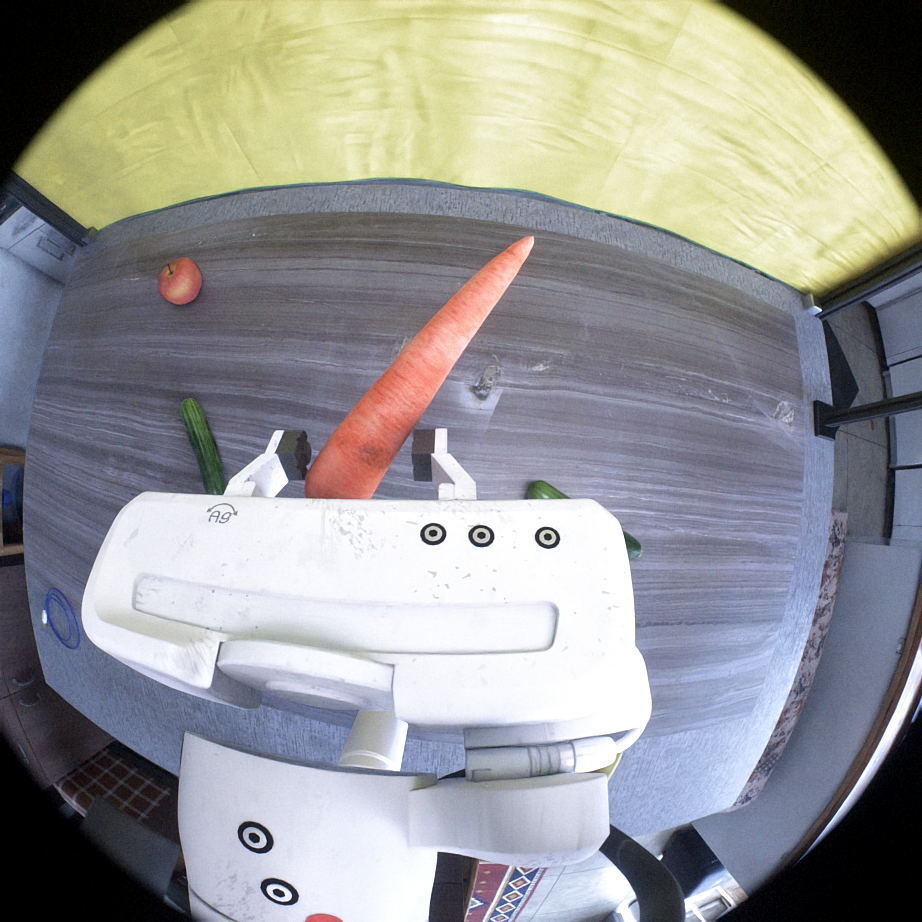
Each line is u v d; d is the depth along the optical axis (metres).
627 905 1.038
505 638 0.102
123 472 0.429
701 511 0.433
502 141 0.365
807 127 0.158
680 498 0.434
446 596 0.108
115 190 0.367
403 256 0.451
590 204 0.451
